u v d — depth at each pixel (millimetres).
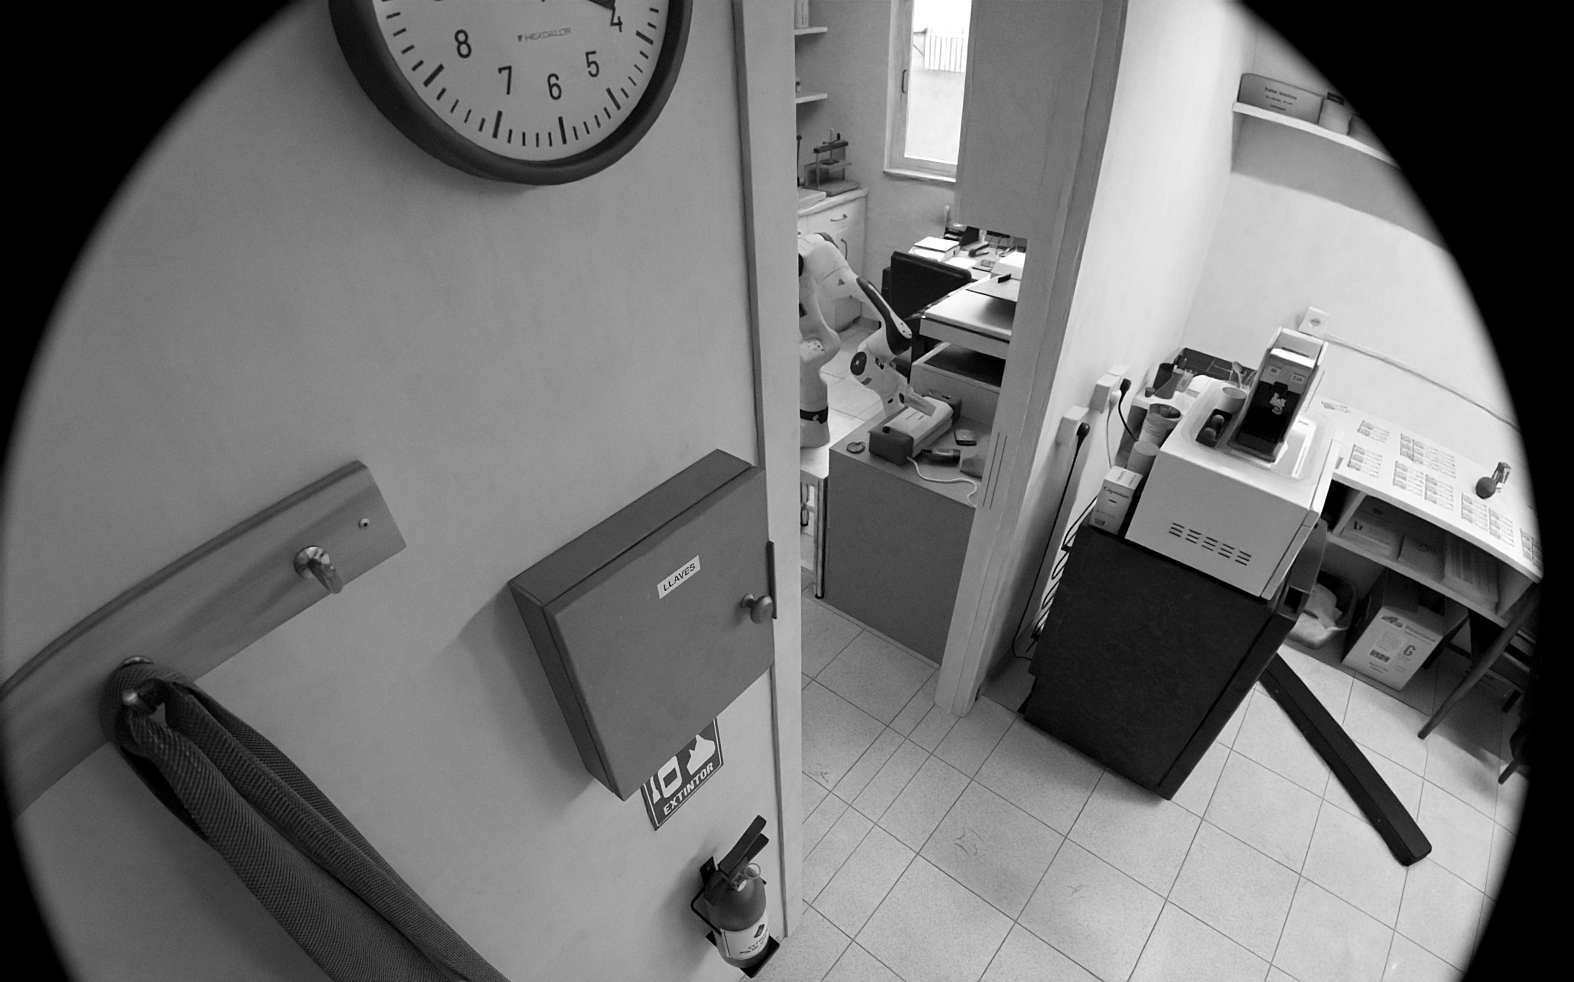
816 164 3863
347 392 416
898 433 2170
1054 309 1379
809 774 2243
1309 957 1720
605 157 436
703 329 632
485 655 608
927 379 2504
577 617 576
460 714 616
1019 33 1274
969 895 1937
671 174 525
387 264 398
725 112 533
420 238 406
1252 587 1520
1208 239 2225
